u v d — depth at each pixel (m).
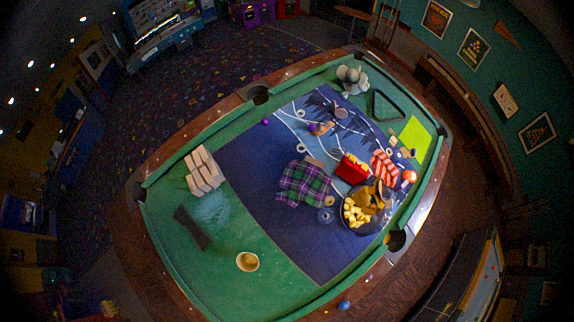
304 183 0.743
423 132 0.911
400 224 0.616
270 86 0.991
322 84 1.065
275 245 0.643
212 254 0.602
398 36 2.156
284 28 3.072
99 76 1.699
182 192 0.736
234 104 0.931
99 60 1.582
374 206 0.628
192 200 0.721
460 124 1.866
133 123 1.923
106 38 1.678
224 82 2.173
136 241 1.091
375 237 0.637
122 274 0.727
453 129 1.906
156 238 0.562
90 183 1.297
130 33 2.578
